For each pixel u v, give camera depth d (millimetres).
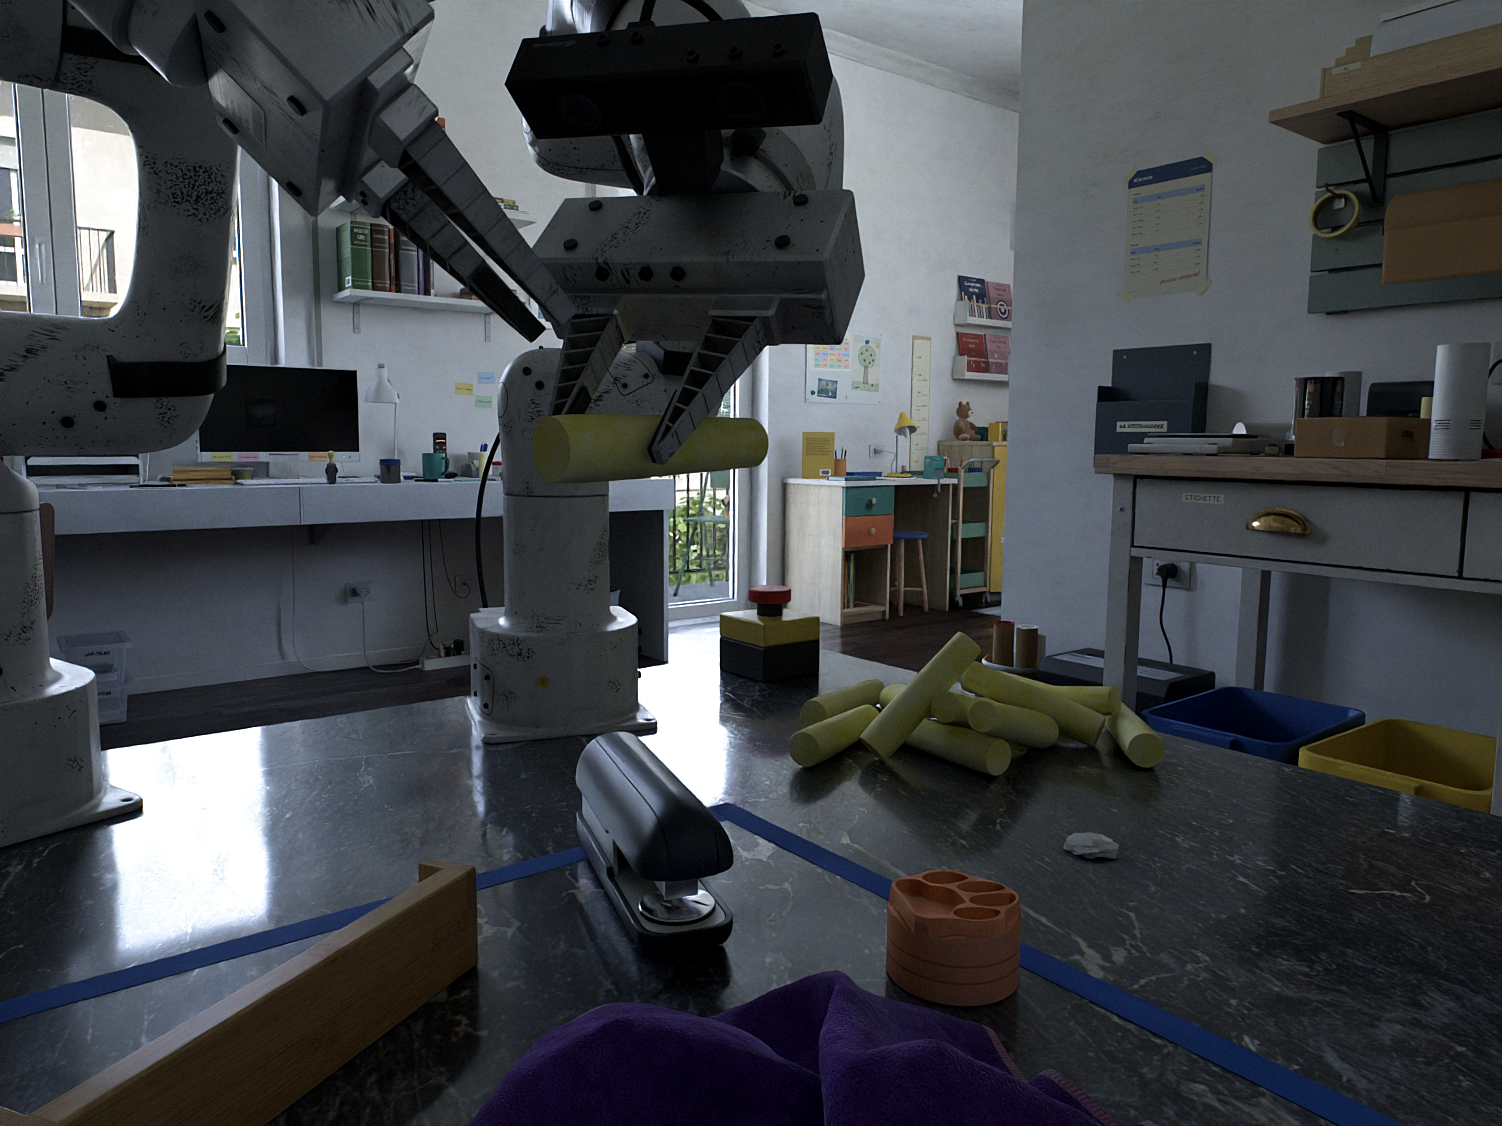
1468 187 1805
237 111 352
